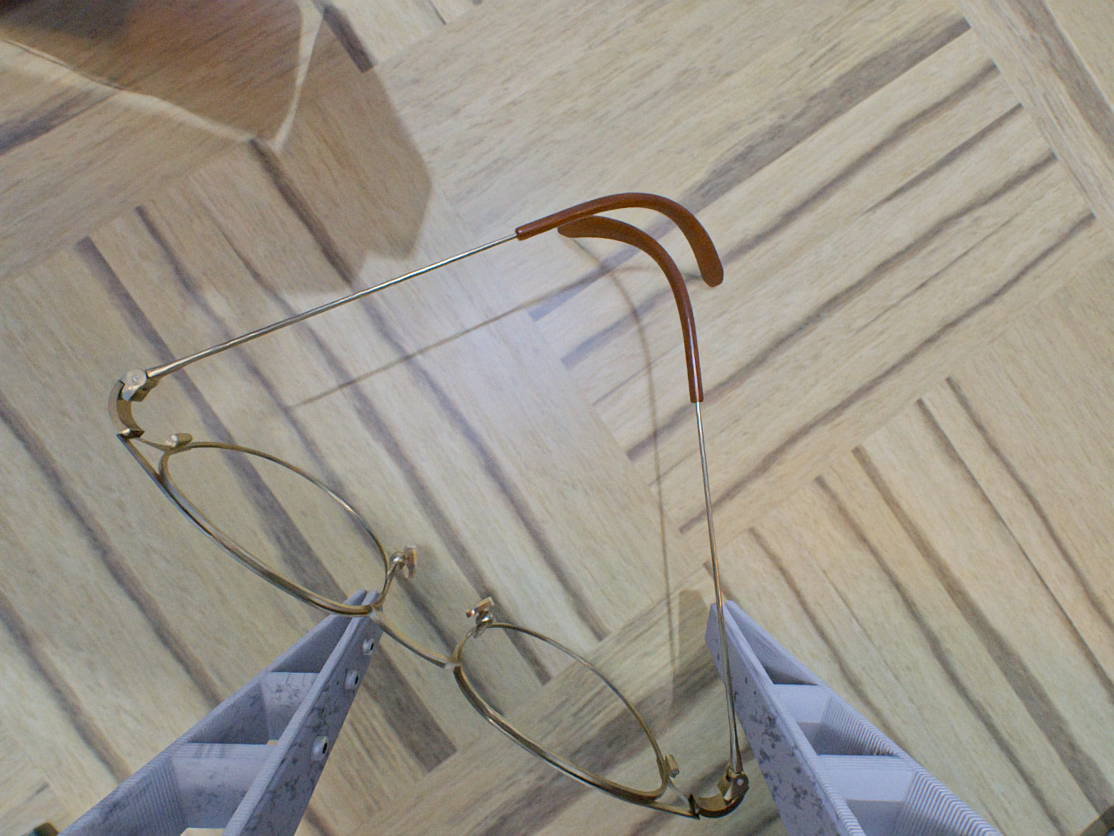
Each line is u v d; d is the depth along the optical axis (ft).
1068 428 0.438
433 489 0.385
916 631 0.418
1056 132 0.448
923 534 0.422
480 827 0.379
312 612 0.373
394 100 0.393
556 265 0.400
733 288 0.414
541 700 0.387
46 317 0.363
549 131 0.403
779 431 0.413
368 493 0.380
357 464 0.380
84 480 0.361
